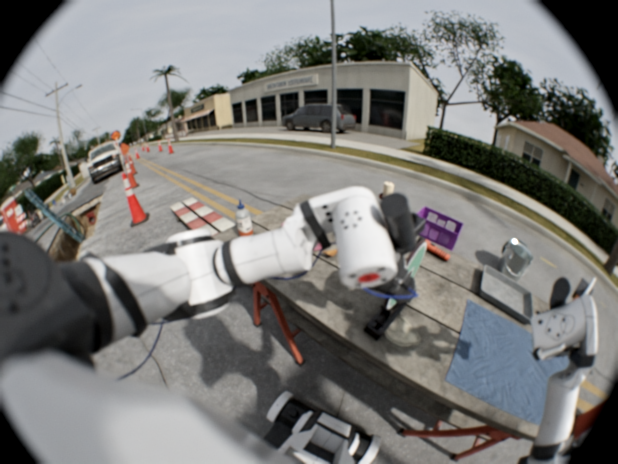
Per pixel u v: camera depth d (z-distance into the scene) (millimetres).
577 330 73
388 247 214
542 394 210
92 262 124
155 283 191
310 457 266
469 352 437
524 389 266
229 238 954
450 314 562
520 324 455
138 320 154
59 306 58
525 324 443
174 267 234
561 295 116
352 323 577
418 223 317
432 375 413
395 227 220
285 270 268
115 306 126
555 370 238
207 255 287
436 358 450
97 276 118
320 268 776
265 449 70
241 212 869
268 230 1013
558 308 121
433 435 554
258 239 275
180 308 242
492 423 248
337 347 993
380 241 211
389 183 736
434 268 746
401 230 223
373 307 620
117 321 126
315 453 331
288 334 1061
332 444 377
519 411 221
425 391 398
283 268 265
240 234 930
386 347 503
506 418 229
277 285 710
